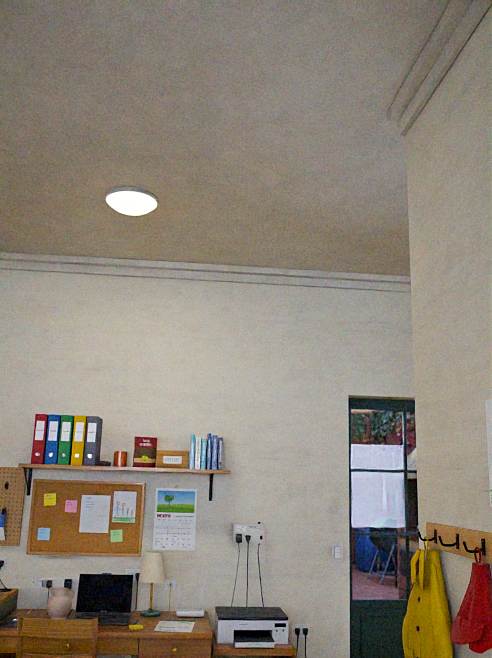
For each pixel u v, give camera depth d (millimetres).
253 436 4425
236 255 4415
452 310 2077
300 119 2729
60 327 4458
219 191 3438
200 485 4313
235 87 2517
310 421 4490
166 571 4167
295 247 4232
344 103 2603
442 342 2145
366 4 2053
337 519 4355
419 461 2295
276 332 4611
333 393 4552
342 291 4734
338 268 4622
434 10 2068
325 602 4224
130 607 3833
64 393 4358
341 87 2497
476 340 1894
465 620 1674
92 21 2166
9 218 3877
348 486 4414
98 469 4028
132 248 4335
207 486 4317
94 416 4107
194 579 4173
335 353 4621
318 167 3143
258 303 4646
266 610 3952
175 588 4141
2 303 4454
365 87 2492
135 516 4211
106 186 3415
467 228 1993
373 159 3049
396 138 2855
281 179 3281
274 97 2576
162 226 3941
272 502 4337
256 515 4306
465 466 1922
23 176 3322
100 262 4516
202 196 3505
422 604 1989
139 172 3247
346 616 4218
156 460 4321
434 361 2205
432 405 2203
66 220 3886
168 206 3647
